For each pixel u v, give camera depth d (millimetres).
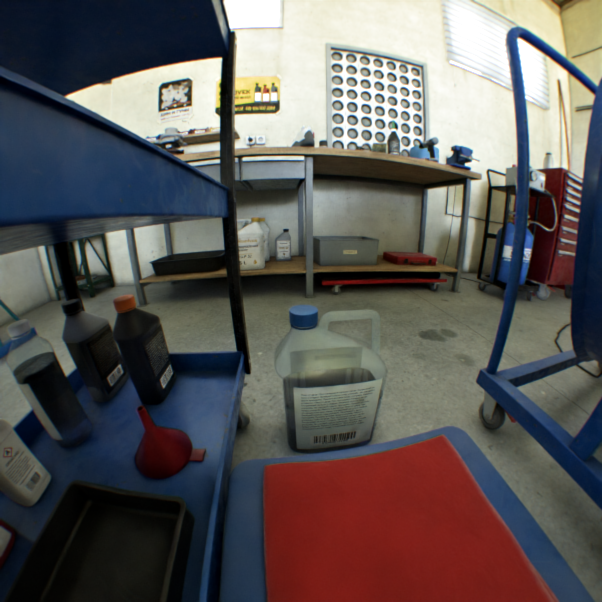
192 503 245
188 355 521
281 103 1496
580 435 222
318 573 148
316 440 441
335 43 1313
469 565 136
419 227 2011
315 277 1914
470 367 725
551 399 515
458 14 1151
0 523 104
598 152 192
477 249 2162
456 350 836
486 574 122
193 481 277
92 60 203
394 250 2067
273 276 1959
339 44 1319
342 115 1608
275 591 132
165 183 163
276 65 1357
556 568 100
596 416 202
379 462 278
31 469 182
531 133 1705
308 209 1258
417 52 1368
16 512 142
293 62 1360
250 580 146
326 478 253
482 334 950
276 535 184
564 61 230
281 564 156
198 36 232
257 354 844
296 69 1389
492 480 225
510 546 138
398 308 1266
